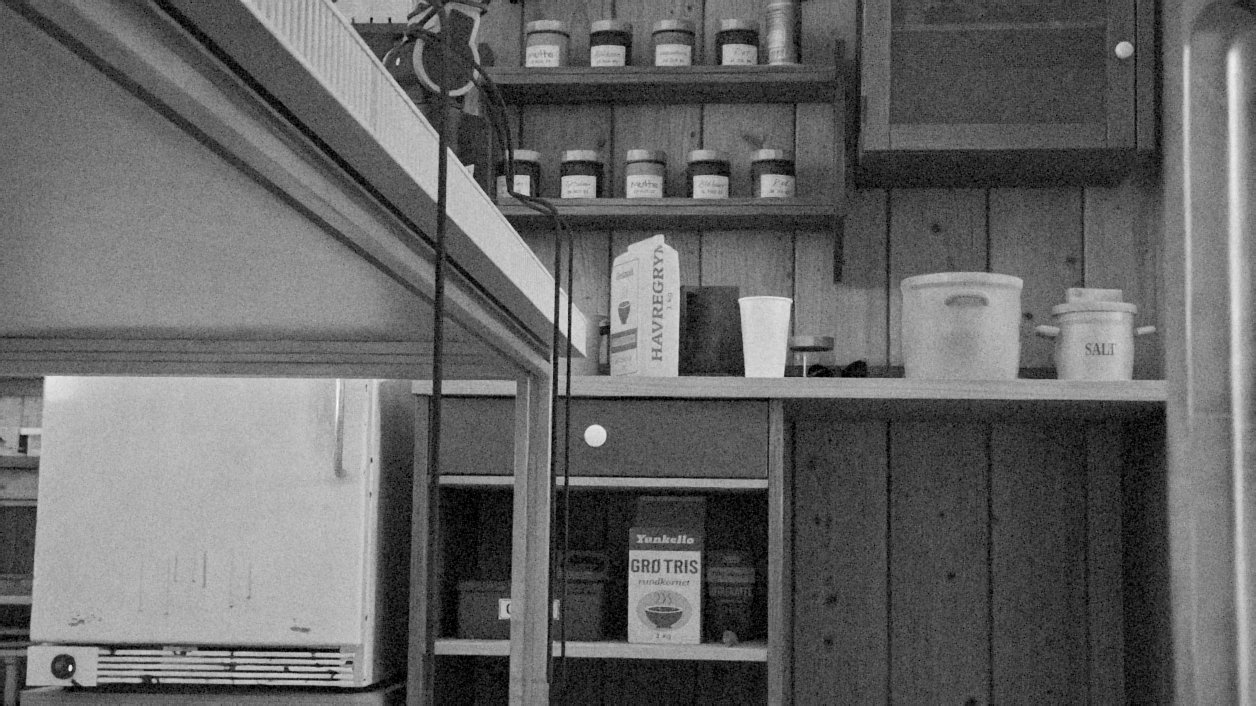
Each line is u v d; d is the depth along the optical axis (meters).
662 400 2.908
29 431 6.291
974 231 3.414
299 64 0.835
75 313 1.939
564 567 1.624
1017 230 3.405
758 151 3.343
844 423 3.396
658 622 2.993
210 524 2.868
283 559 2.852
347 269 1.588
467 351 2.145
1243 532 0.471
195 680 2.849
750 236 3.447
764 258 3.441
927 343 2.931
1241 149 0.479
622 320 3.025
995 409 3.040
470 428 2.929
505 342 1.767
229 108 0.861
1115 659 3.311
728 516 3.397
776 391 2.873
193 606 2.857
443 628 3.082
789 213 3.278
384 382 2.989
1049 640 3.324
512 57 3.526
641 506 3.089
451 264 1.459
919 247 3.418
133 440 2.893
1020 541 3.347
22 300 1.840
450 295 1.455
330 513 2.854
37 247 1.499
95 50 0.728
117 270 1.620
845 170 3.445
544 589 2.110
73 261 1.572
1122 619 3.317
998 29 3.122
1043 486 3.353
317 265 1.568
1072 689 3.314
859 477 3.384
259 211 1.314
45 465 2.900
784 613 3.374
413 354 2.151
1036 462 3.359
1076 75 3.102
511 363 1.986
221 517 2.868
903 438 3.384
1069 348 2.938
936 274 2.930
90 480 2.892
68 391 2.910
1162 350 3.308
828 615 3.363
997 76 3.114
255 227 1.382
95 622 2.868
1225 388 0.476
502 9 3.534
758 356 2.979
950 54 3.125
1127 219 3.390
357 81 0.947
